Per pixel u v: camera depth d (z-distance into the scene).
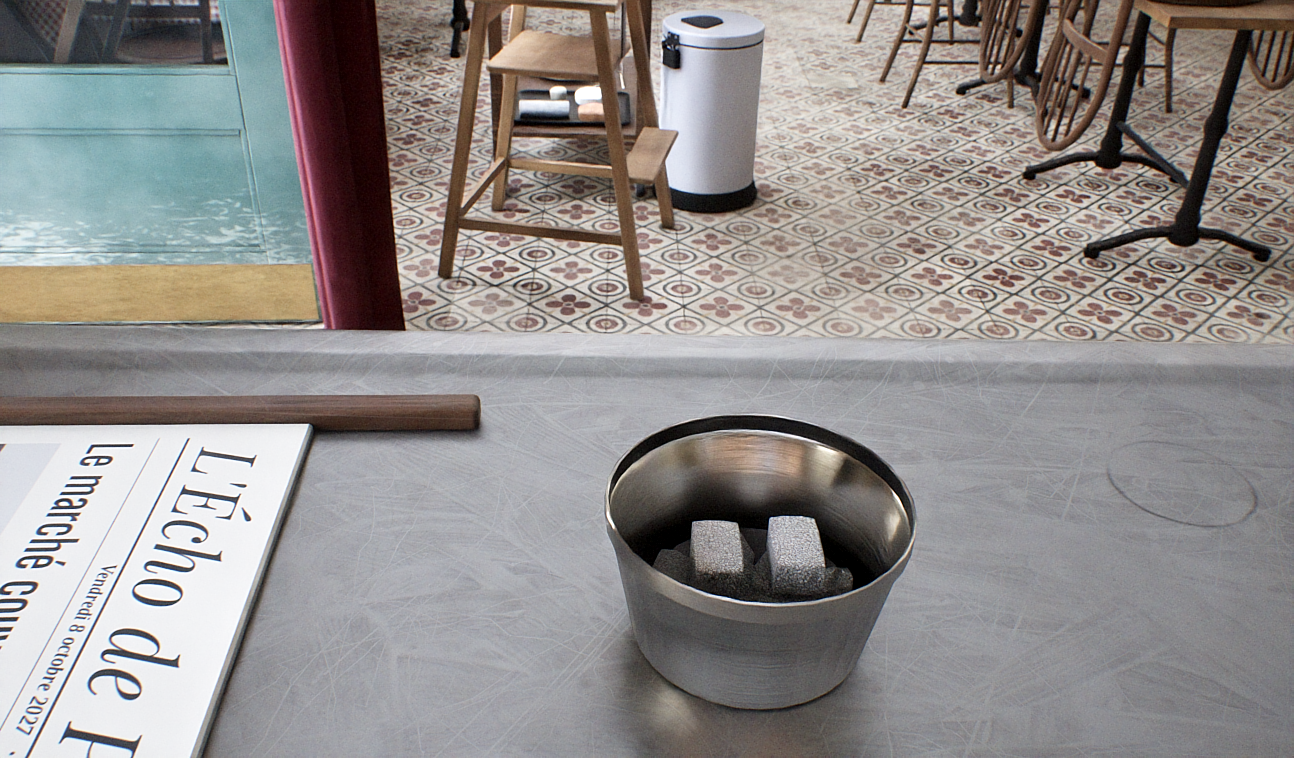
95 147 2.522
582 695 0.363
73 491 0.434
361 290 2.522
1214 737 0.356
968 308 2.971
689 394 0.517
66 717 0.342
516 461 0.469
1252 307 3.024
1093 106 2.839
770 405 0.511
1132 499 0.459
